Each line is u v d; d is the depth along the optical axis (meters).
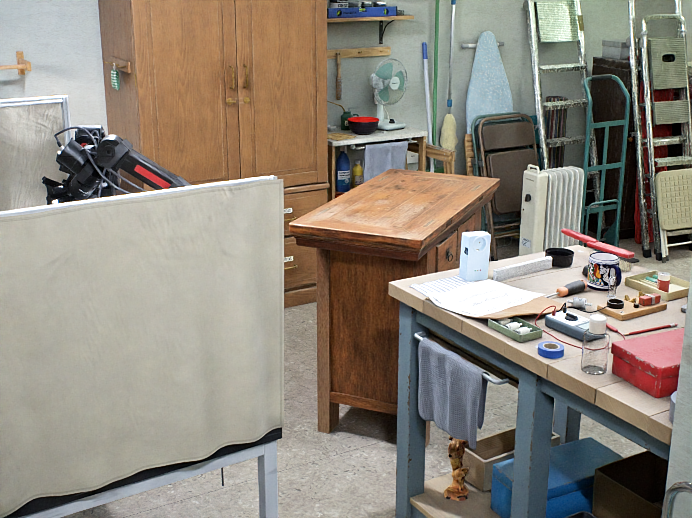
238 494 3.325
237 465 3.513
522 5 5.991
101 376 1.900
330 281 3.567
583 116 6.508
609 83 6.126
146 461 2.009
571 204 5.596
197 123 4.543
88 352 1.868
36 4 4.516
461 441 2.913
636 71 5.843
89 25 4.667
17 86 4.570
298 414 3.903
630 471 2.807
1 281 1.738
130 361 1.930
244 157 4.715
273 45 4.638
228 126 4.627
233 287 2.001
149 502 3.276
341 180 5.462
